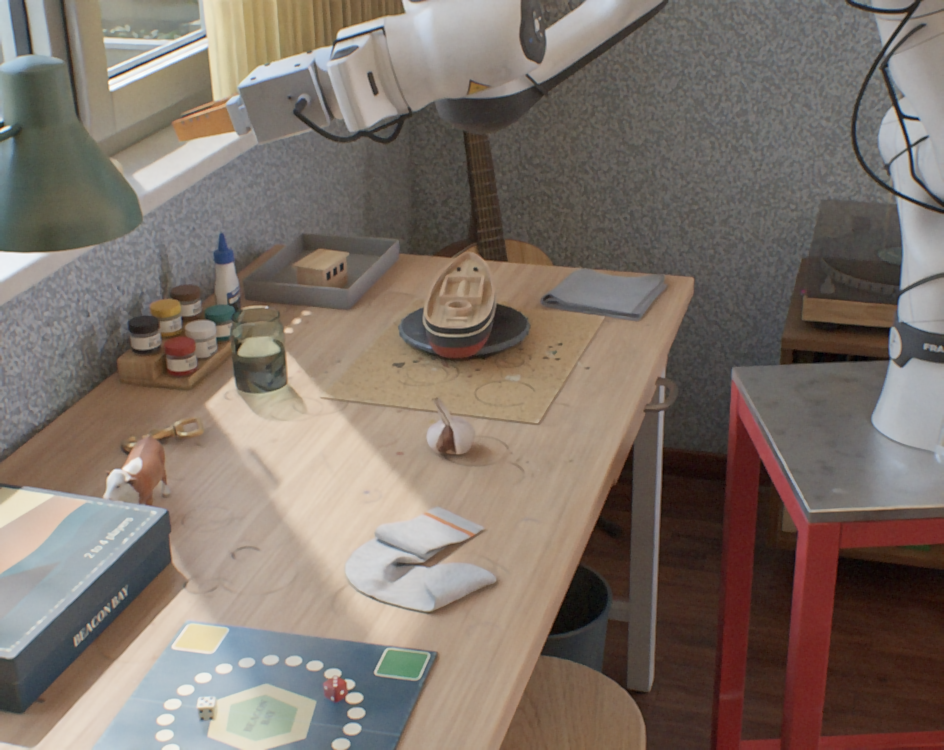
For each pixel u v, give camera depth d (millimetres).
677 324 2084
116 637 1364
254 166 2338
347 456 1692
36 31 1878
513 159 3016
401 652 1325
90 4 1922
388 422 1773
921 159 1588
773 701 2457
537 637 1354
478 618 1379
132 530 1426
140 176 1962
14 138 1150
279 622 1381
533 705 1743
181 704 1261
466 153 2775
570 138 2963
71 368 1861
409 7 1311
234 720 1239
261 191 2372
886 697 2460
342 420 1781
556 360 1927
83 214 1152
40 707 1268
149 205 1900
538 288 2182
